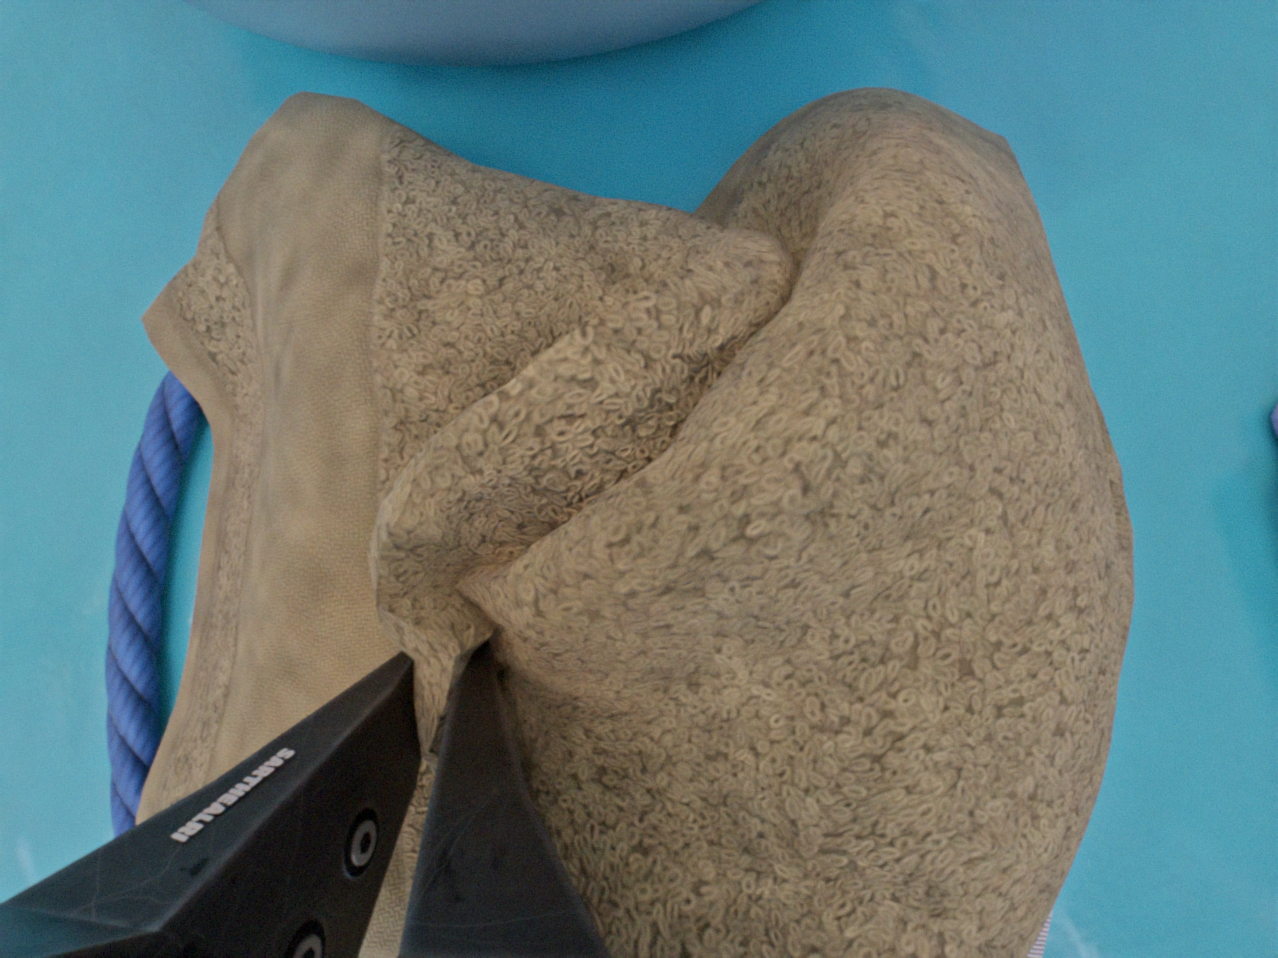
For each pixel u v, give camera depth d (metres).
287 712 0.106
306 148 0.115
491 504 0.087
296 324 0.110
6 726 0.143
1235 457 0.143
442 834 0.060
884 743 0.080
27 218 0.163
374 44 0.124
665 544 0.075
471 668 0.093
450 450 0.082
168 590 0.146
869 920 0.076
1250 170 0.154
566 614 0.082
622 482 0.082
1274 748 0.133
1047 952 0.129
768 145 0.129
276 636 0.110
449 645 0.090
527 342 0.108
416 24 0.116
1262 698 0.135
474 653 0.097
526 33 0.121
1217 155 0.155
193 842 0.057
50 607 0.147
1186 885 0.130
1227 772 0.133
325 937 0.070
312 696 0.106
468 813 0.063
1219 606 0.138
